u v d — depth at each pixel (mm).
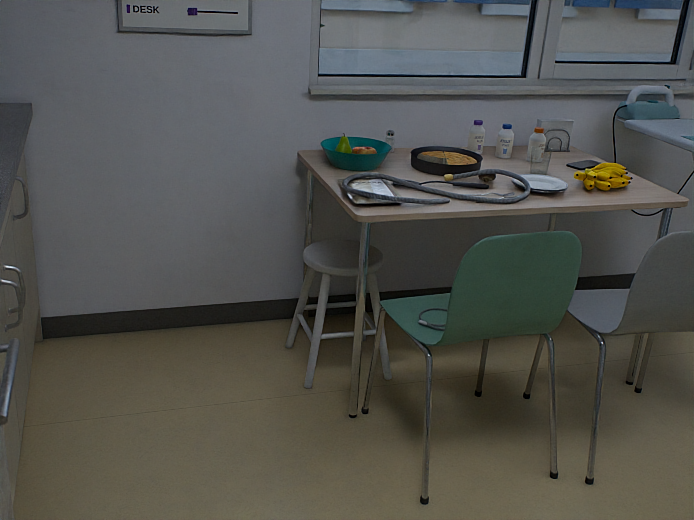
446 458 2492
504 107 3264
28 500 2208
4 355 1955
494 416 2731
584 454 2558
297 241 3219
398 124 3155
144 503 2220
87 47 2715
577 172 2710
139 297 3111
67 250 2958
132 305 3115
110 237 2987
